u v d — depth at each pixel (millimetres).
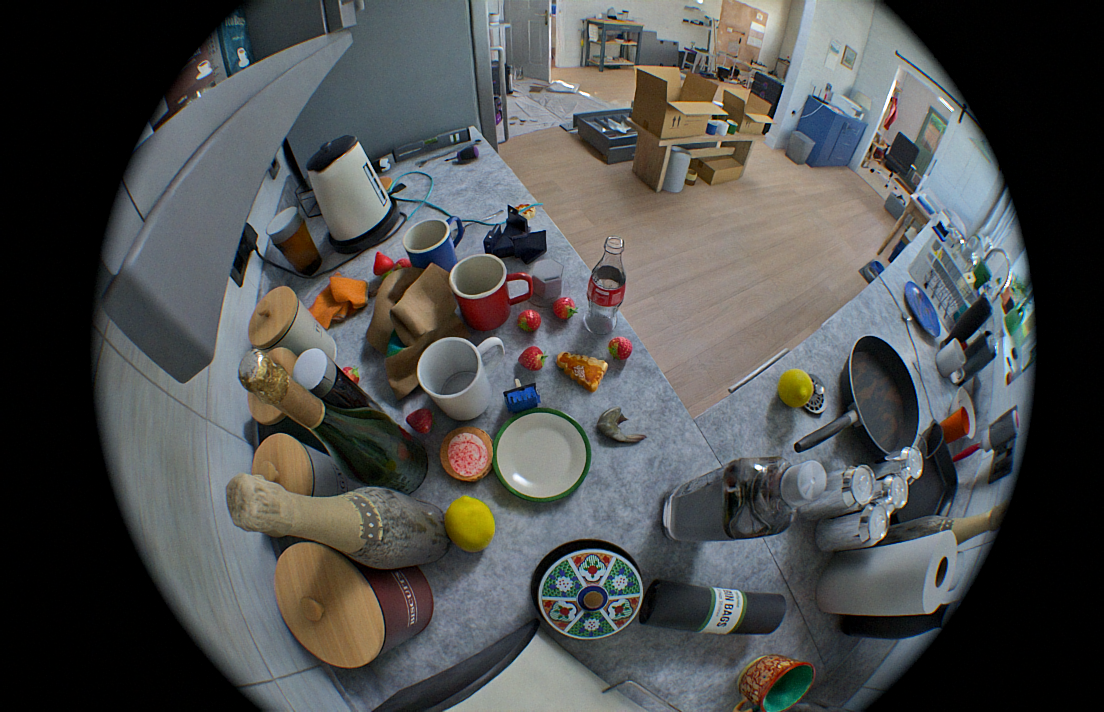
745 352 1582
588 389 496
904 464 304
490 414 476
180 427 186
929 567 135
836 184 2686
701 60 4263
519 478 426
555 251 628
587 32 3443
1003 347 377
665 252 1893
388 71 645
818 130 2405
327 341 487
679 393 1474
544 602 301
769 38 4034
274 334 363
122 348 103
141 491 86
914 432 402
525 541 391
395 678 263
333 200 523
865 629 214
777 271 1876
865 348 525
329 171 469
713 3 3227
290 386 207
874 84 1857
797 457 440
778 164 2669
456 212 687
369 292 575
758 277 1837
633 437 457
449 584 355
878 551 254
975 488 249
